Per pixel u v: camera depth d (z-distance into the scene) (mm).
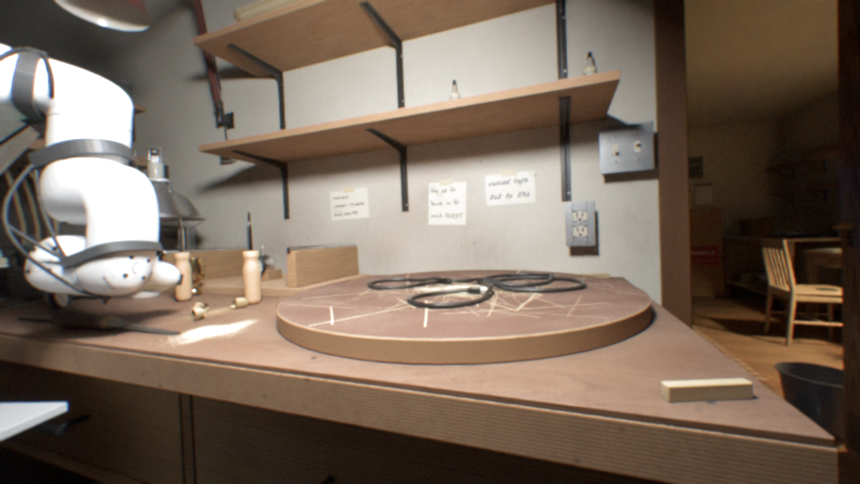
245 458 410
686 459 211
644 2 821
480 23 959
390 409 282
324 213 1161
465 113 781
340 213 1138
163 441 462
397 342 320
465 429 260
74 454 539
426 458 328
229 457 420
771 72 3222
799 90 3688
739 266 4813
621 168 807
